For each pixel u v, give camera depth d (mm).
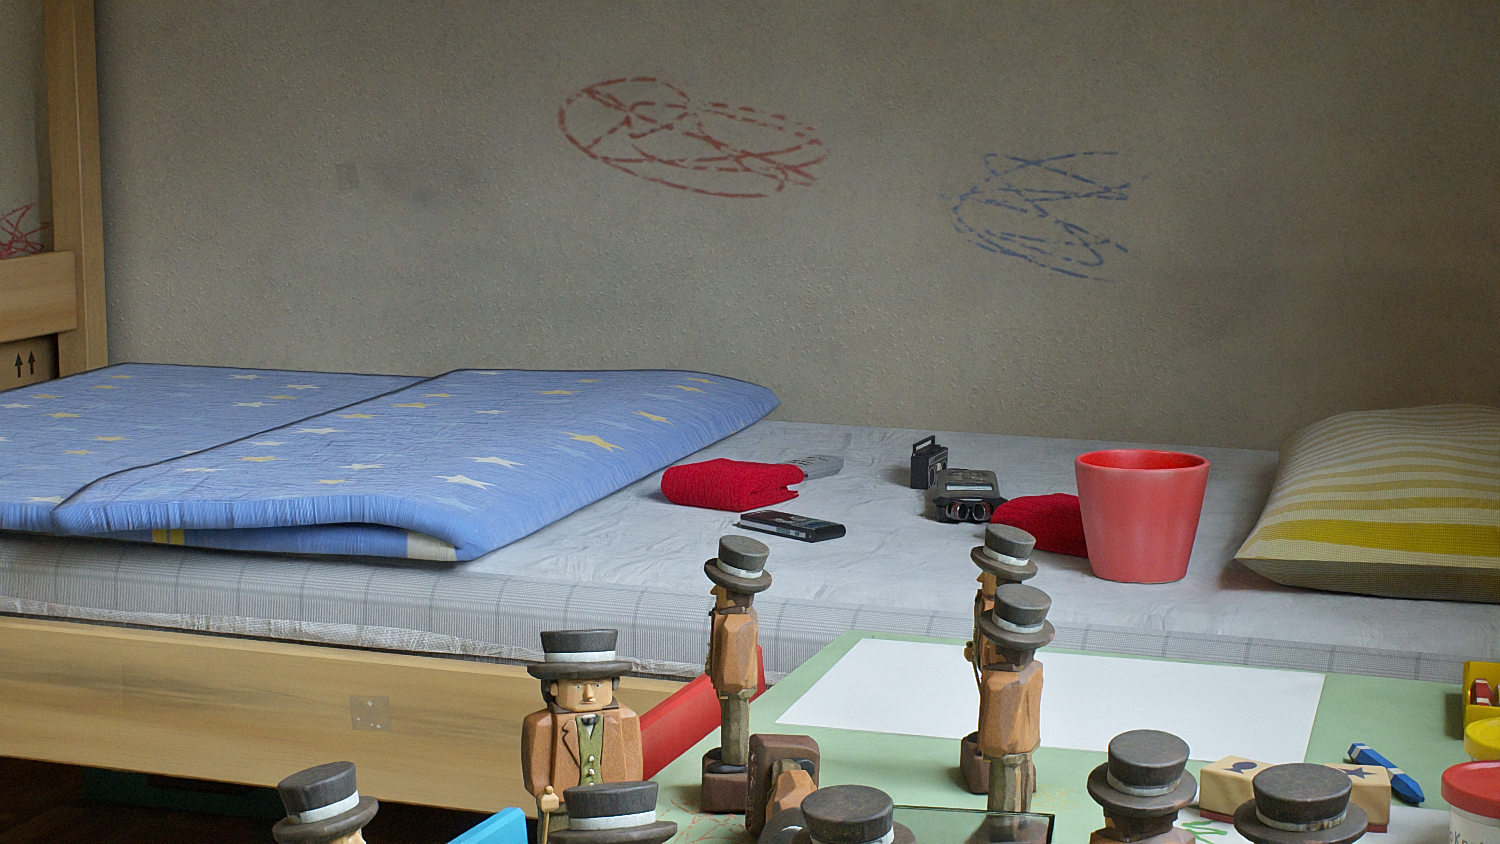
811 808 830
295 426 2395
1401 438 2062
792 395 2865
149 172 3114
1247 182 2652
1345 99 2605
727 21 2824
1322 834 850
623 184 2898
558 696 1055
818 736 1384
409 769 1992
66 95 3070
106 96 3119
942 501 2211
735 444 2638
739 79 2830
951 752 1355
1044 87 2711
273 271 3075
